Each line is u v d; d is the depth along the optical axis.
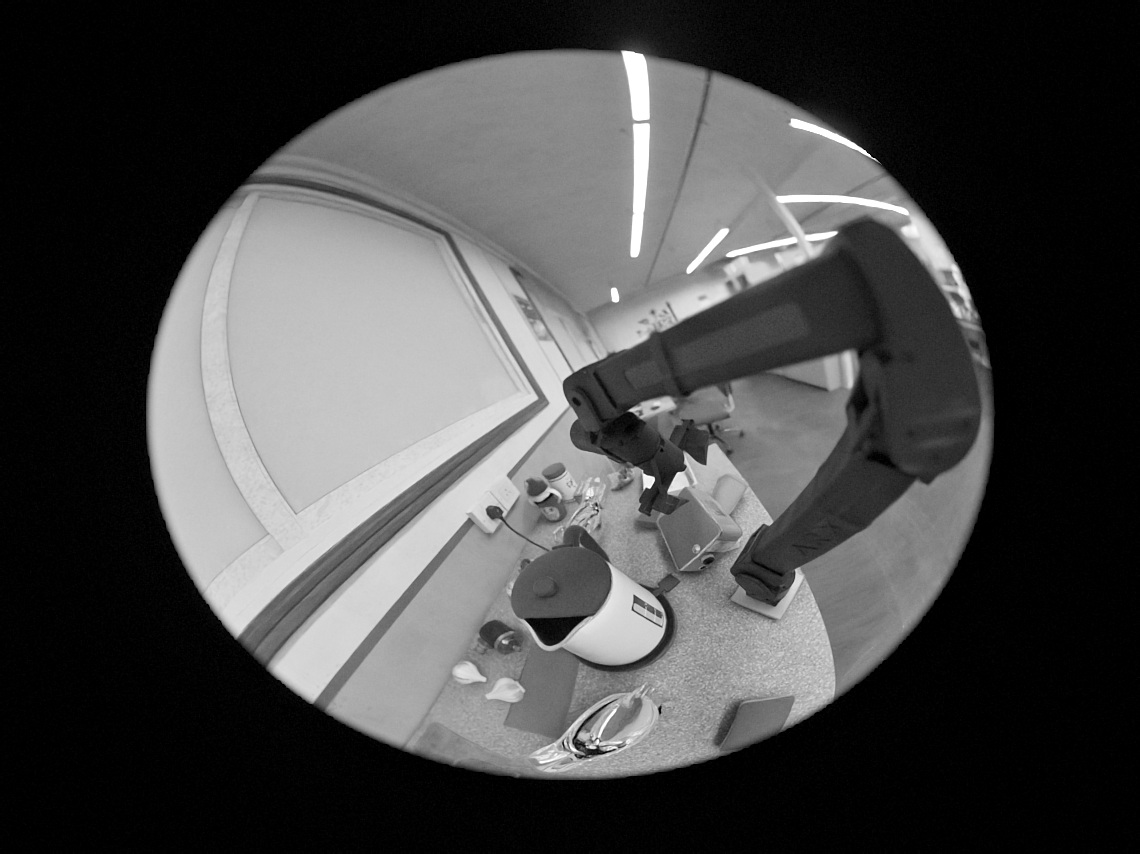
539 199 1.113
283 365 0.207
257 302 0.133
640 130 0.378
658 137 0.504
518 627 0.275
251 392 0.144
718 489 0.380
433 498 0.386
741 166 0.699
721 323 0.089
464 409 0.640
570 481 0.669
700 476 0.517
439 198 0.742
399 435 0.418
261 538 0.099
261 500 0.119
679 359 0.122
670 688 0.093
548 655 0.200
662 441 0.251
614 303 5.816
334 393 0.304
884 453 0.050
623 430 0.236
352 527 0.233
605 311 5.968
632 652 0.143
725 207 1.597
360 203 0.322
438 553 0.343
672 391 0.136
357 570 0.196
